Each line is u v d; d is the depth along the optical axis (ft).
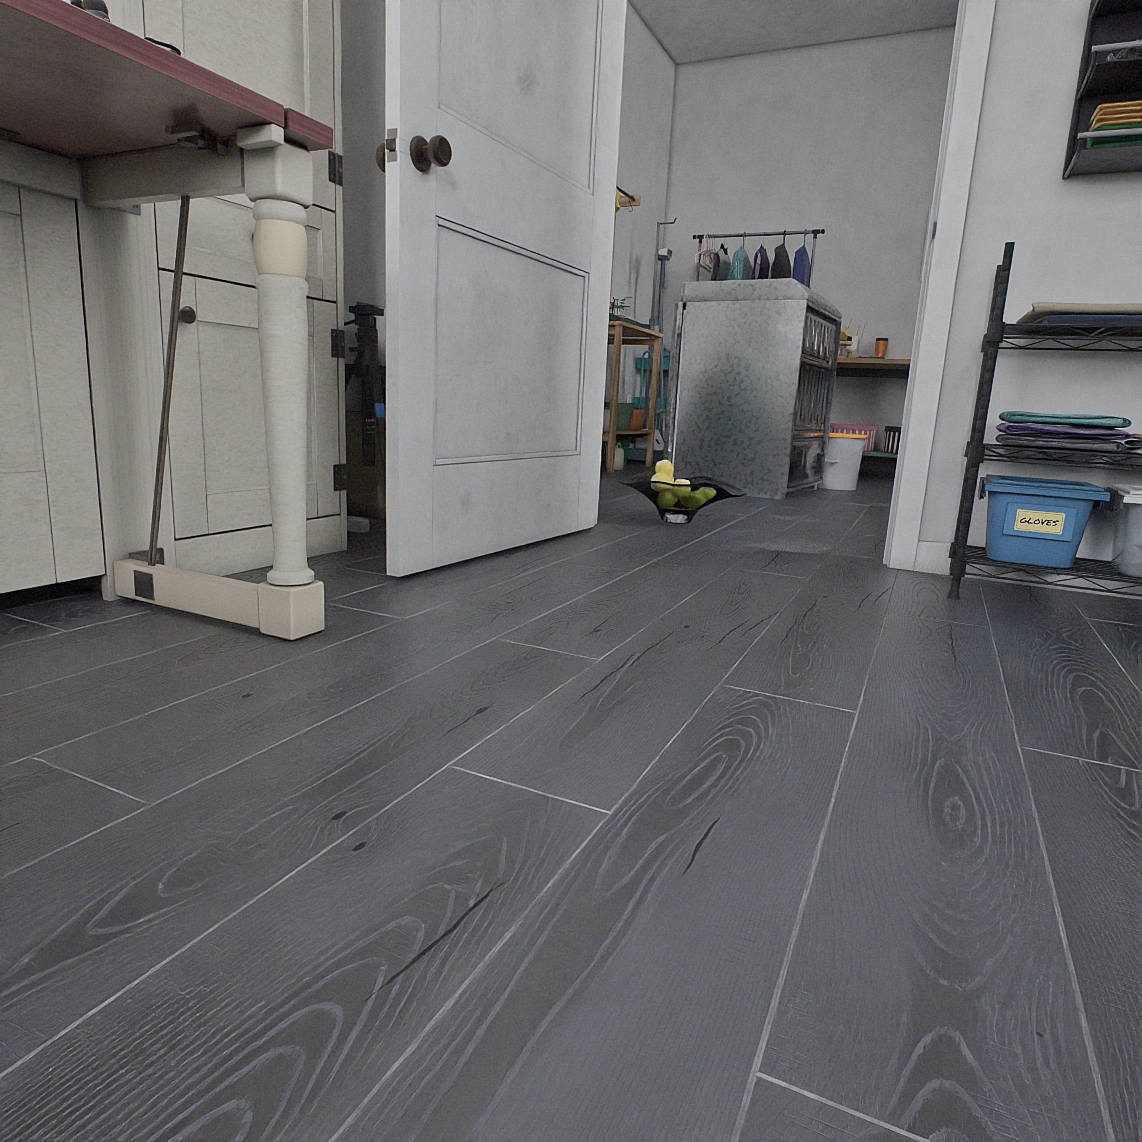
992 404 6.107
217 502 5.035
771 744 2.975
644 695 3.416
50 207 3.862
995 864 2.234
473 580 5.405
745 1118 1.388
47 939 1.740
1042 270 5.805
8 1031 1.487
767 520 9.171
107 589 4.440
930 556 6.482
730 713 3.261
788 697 3.479
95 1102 1.350
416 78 4.678
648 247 18.309
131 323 4.335
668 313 19.441
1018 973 1.790
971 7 5.662
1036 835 2.403
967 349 6.115
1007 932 1.935
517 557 6.272
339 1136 1.317
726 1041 1.558
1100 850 2.334
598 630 4.362
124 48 2.629
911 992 1.716
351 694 3.258
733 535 7.936
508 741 2.887
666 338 19.577
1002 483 5.389
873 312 17.386
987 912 2.011
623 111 16.011
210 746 2.722
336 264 5.709
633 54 16.070
